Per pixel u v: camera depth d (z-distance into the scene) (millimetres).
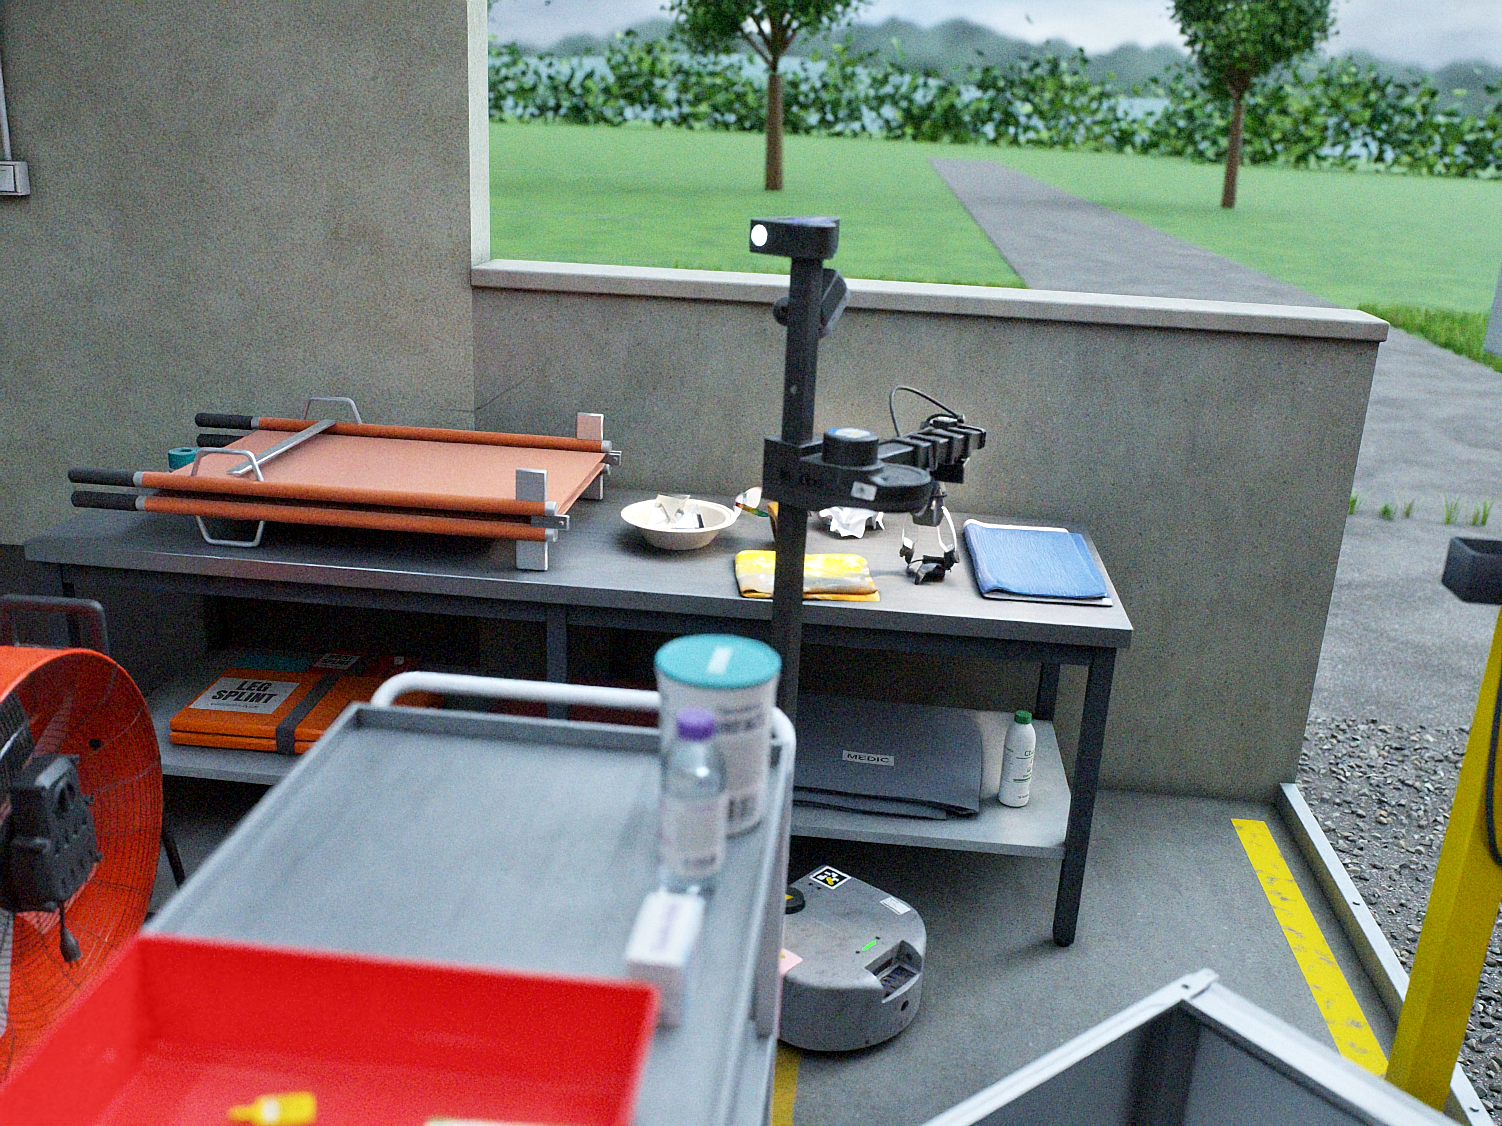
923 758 2868
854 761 2843
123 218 3127
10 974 2231
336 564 2560
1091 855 3011
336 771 1444
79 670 2198
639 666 3348
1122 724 3259
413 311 3124
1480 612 6190
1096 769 2535
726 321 3054
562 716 2620
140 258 3154
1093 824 3146
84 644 3498
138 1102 949
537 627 3344
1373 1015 2491
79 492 2628
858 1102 2217
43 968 2242
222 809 3030
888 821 2678
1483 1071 3088
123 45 3001
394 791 1408
